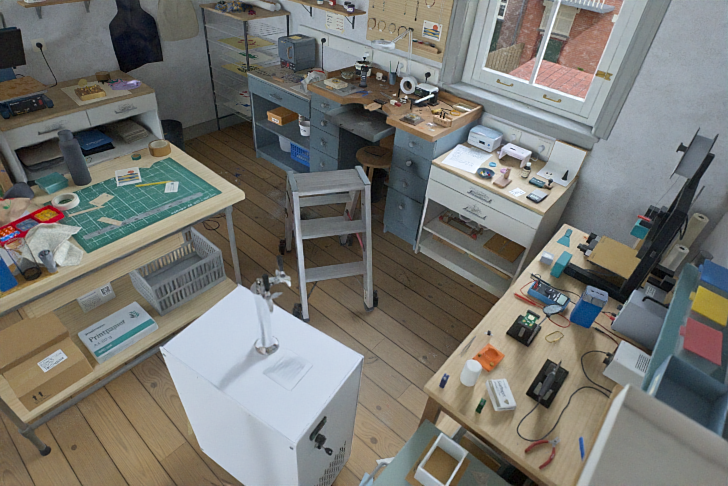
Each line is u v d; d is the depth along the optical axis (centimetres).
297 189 215.6
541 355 143.6
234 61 407.5
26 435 164.3
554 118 256.5
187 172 199.4
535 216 225.3
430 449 118.1
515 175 249.3
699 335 104.6
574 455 117.0
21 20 268.0
